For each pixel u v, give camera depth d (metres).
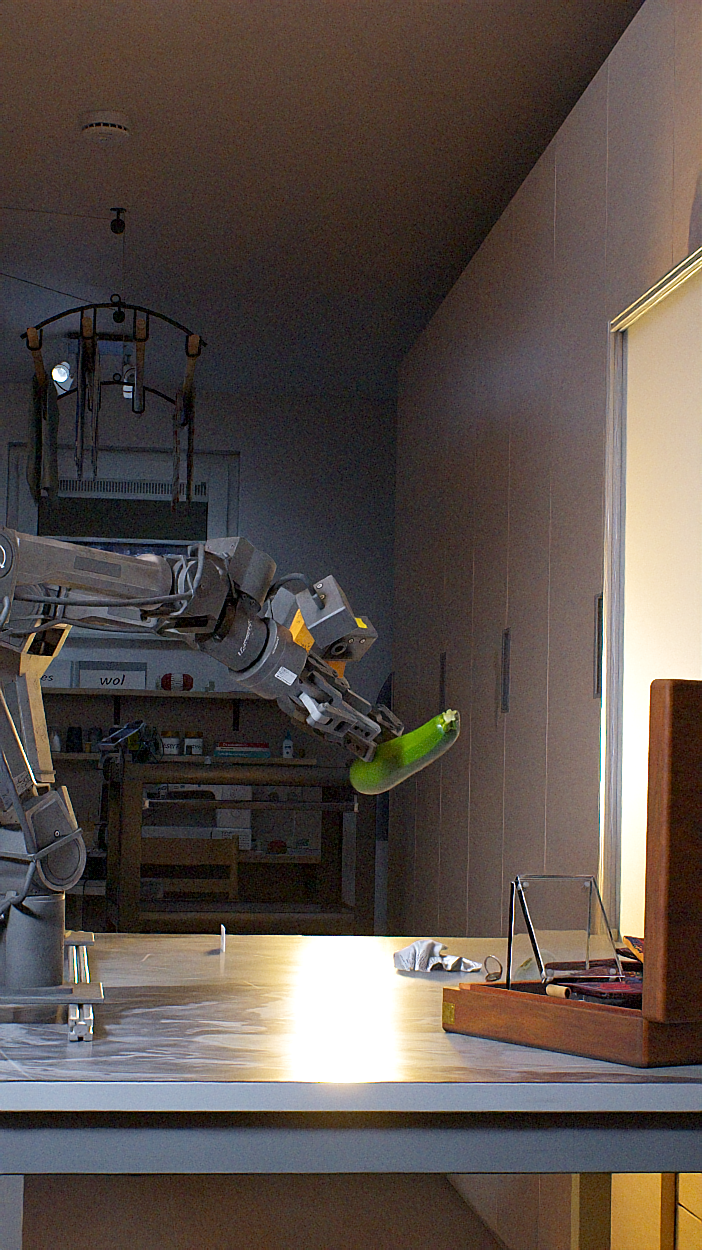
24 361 7.718
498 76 4.482
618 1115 1.620
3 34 4.292
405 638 6.125
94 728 7.996
